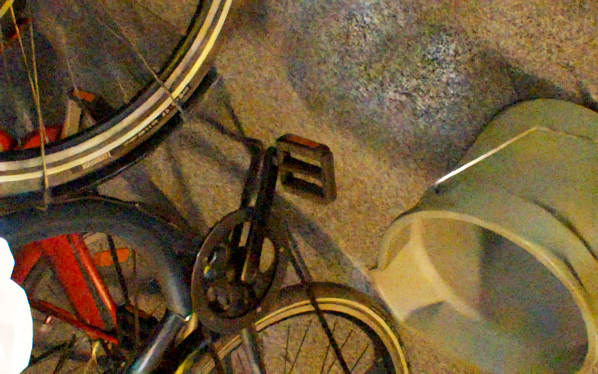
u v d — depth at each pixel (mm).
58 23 2125
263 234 1714
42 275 2068
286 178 1672
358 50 1736
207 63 1550
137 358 1712
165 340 1721
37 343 3151
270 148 1676
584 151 1505
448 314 1650
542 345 1607
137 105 1508
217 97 2002
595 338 1427
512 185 1466
